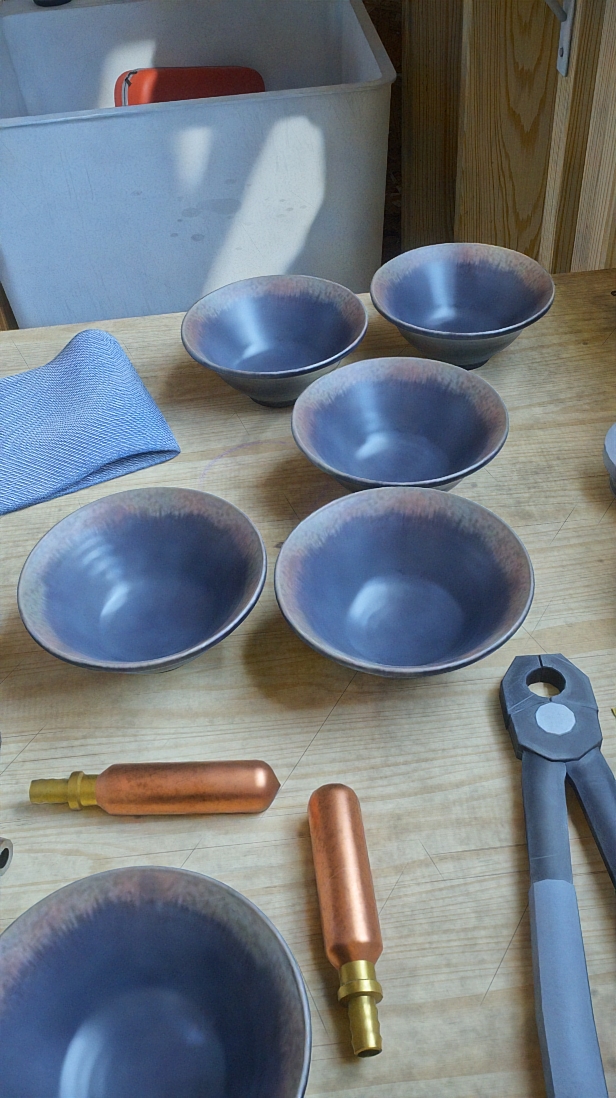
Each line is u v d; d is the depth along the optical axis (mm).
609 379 651
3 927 400
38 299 1326
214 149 1195
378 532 503
